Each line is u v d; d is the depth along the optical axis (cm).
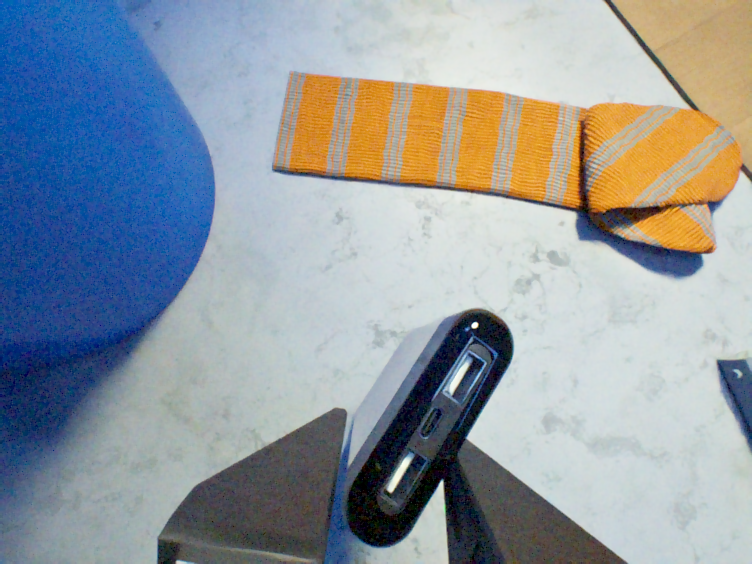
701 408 23.6
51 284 14.7
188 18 27.9
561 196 25.5
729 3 28.1
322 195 25.7
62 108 12.0
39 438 23.0
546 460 23.0
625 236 24.5
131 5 28.1
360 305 24.5
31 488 22.5
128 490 22.5
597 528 22.4
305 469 8.3
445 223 25.5
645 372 23.9
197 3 28.2
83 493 22.5
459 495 9.2
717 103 26.8
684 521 22.5
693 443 23.3
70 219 13.8
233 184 25.8
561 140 26.1
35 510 22.3
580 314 24.5
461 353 10.1
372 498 9.5
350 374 23.7
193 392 23.5
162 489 22.5
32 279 13.8
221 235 25.2
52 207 12.9
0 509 22.3
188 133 21.7
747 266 25.2
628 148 24.6
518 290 24.8
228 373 23.7
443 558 22.1
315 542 6.3
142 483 22.6
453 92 26.7
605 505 22.6
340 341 24.1
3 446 22.9
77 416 23.2
